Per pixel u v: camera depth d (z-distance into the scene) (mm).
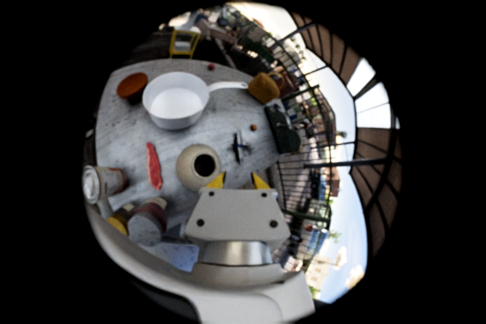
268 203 73
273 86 367
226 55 1068
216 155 249
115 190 61
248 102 422
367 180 1695
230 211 64
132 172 122
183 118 171
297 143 463
